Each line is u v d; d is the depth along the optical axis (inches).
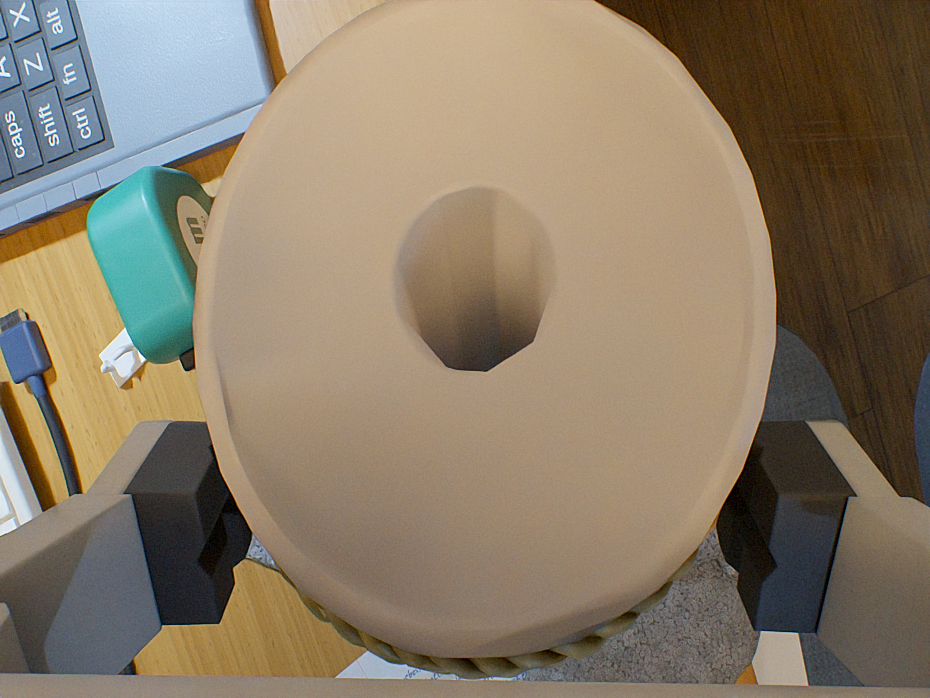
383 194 3.45
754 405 2.95
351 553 2.98
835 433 3.53
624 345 3.12
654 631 13.50
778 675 24.38
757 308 3.06
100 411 14.34
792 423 3.63
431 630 2.82
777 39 39.55
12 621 2.63
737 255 3.18
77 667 3.18
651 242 3.24
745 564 3.56
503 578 2.90
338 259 3.38
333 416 3.16
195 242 12.00
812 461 3.35
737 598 13.44
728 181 3.26
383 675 14.49
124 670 14.77
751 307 3.08
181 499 3.30
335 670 14.60
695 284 3.17
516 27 3.65
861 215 40.30
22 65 12.99
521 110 3.51
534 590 2.87
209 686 1.99
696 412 3.01
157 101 12.92
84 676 2.05
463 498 3.00
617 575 2.83
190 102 12.88
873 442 41.74
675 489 2.93
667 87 3.44
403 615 2.86
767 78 39.83
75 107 13.00
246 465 3.11
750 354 3.01
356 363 3.22
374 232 3.40
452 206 3.55
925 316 40.67
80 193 13.24
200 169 13.60
